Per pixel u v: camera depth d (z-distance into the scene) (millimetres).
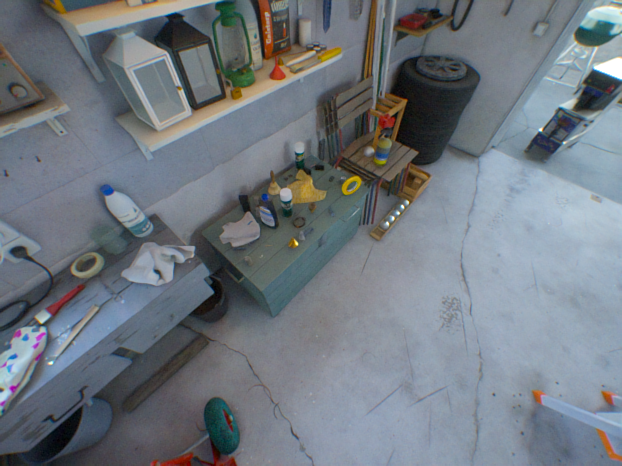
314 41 1364
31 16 627
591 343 1598
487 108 2333
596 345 1591
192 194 1324
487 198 2321
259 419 1360
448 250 1992
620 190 2406
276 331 1625
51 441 1211
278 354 1547
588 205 2287
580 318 1691
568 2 1651
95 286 988
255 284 1233
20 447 871
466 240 2049
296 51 1218
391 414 1379
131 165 1012
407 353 1558
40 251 933
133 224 1050
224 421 1168
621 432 1023
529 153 2712
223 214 1589
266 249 1349
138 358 1523
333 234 1599
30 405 797
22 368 785
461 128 2594
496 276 1866
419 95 2047
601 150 2766
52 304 948
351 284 1818
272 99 1369
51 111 618
